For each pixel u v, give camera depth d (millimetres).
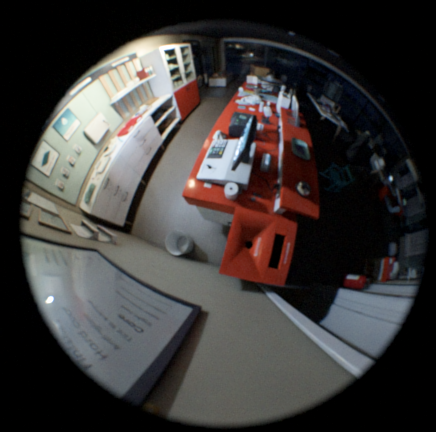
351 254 1495
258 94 1112
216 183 809
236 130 819
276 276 641
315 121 2206
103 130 744
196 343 164
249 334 232
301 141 652
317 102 1386
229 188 712
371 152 2164
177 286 477
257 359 131
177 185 1810
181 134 2051
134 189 1503
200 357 124
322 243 1576
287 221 699
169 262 919
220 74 2222
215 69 2222
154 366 61
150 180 1856
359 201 1691
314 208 571
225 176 736
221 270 659
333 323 634
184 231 1673
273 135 898
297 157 636
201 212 1179
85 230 481
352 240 1545
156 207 1754
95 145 783
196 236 1656
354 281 740
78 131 377
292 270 1527
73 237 288
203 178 780
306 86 1950
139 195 1811
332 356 70
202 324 248
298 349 144
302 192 558
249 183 804
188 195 799
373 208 1645
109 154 967
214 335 209
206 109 2240
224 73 2358
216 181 781
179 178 1833
